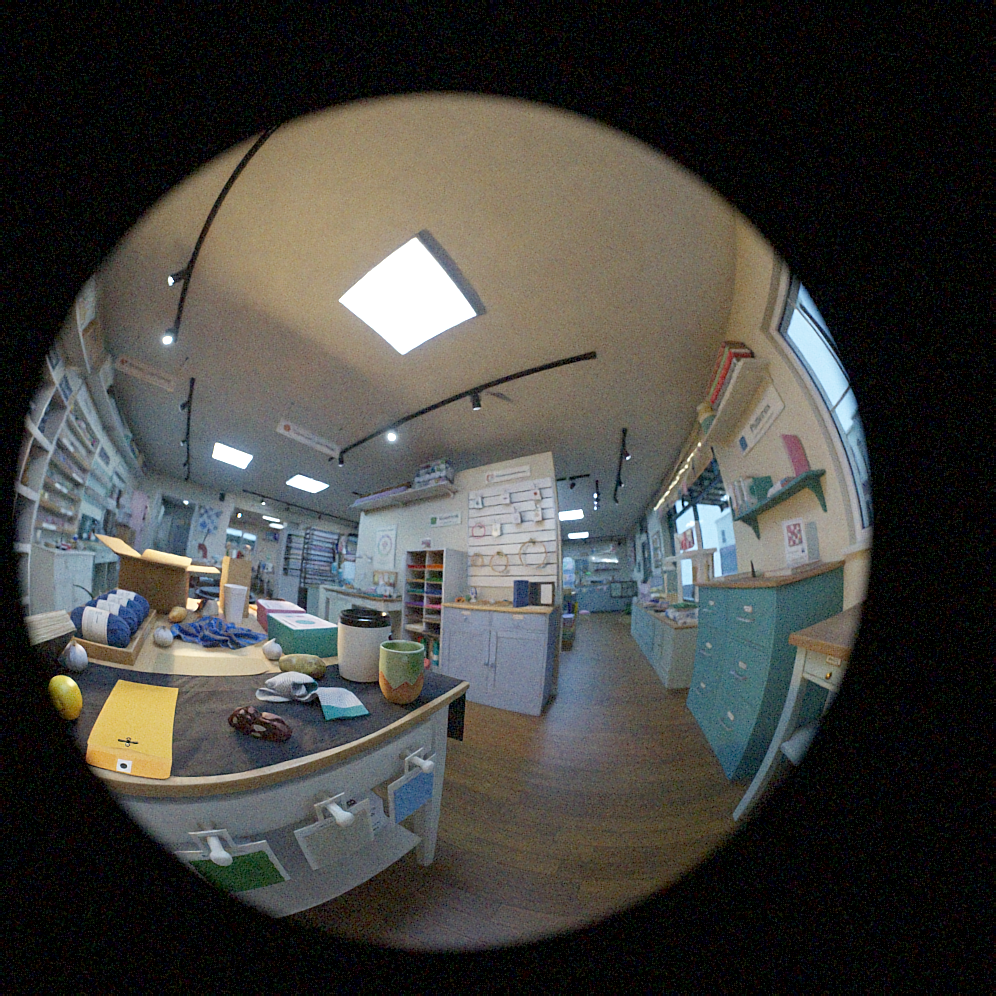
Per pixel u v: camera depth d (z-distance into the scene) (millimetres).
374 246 678
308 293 884
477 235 629
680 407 1429
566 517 5141
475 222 559
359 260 747
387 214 508
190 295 534
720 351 599
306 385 1667
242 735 164
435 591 2177
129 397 975
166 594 448
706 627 881
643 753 627
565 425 2102
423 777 278
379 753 256
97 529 900
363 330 1223
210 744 119
